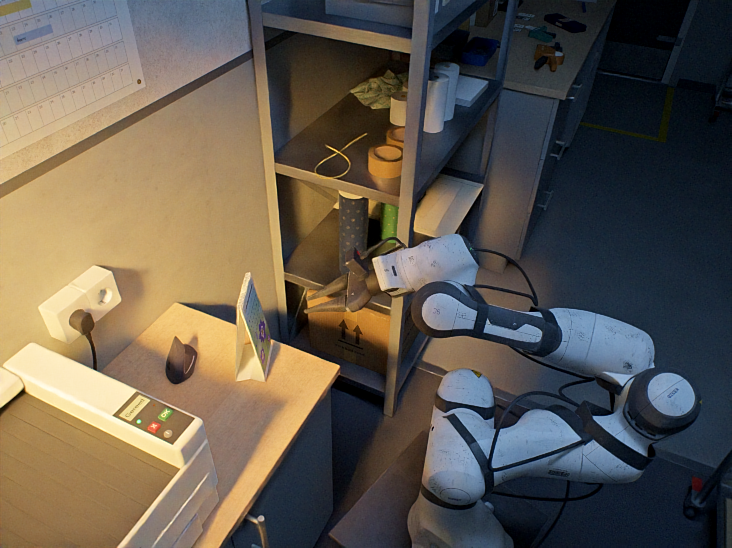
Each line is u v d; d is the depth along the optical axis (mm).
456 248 1083
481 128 2349
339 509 1823
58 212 1072
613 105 4225
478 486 924
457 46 2332
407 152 1421
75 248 1133
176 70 1240
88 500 847
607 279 2718
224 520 1047
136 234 1277
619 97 4339
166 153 1288
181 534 952
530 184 2398
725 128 3984
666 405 894
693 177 3463
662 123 4017
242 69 1447
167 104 1245
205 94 1348
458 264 1086
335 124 1822
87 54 1027
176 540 944
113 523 822
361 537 1218
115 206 1196
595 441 938
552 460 946
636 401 920
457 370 1083
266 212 1765
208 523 1042
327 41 1794
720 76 4359
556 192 3292
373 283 1144
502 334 1001
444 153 1698
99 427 943
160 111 1233
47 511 833
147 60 1159
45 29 941
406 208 1521
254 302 1241
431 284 1030
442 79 1709
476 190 2297
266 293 1923
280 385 1283
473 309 1005
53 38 959
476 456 934
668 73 4515
